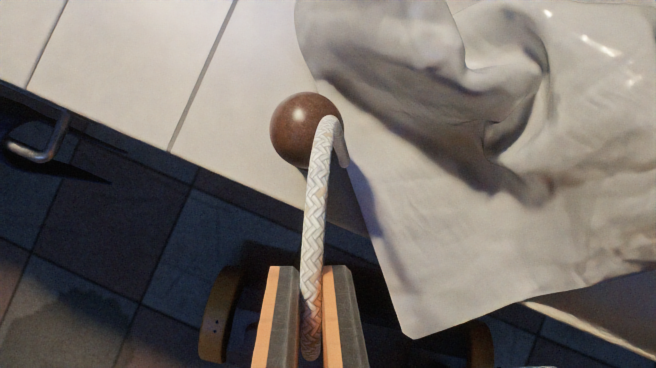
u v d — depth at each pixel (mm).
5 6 325
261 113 319
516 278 307
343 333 107
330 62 293
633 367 1085
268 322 111
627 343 307
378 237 301
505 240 309
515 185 297
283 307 118
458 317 303
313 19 275
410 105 286
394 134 315
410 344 902
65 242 1105
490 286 306
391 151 311
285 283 130
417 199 302
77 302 1094
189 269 1101
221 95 320
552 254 284
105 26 324
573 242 264
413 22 234
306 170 311
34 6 325
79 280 1098
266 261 1103
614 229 238
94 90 320
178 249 1105
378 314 941
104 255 1103
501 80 250
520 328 1092
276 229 1109
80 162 1121
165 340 1088
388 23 240
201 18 324
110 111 319
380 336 903
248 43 323
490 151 295
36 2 325
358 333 109
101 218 1110
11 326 1089
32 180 1117
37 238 1106
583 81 223
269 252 1105
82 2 325
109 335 1088
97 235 1107
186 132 318
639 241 231
